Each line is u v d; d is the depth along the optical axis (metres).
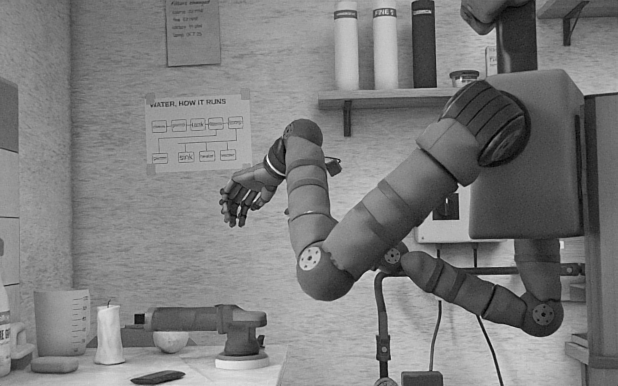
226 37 2.424
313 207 1.403
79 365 1.690
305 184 1.436
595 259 1.393
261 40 2.421
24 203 2.023
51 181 2.230
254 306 2.390
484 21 1.490
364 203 1.311
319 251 1.313
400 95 2.212
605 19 2.395
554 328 1.663
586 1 2.219
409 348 2.372
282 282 2.390
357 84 2.291
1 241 1.601
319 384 2.375
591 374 1.388
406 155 2.395
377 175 2.395
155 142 2.416
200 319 1.639
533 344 2.363
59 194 2.296
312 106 2.409
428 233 2.290
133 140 2.419
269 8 2.424
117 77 2.428
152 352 1.858
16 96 1.966
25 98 2.046
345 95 2.216
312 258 1.314
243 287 2.393
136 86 2.426
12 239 1.920
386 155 2.397
